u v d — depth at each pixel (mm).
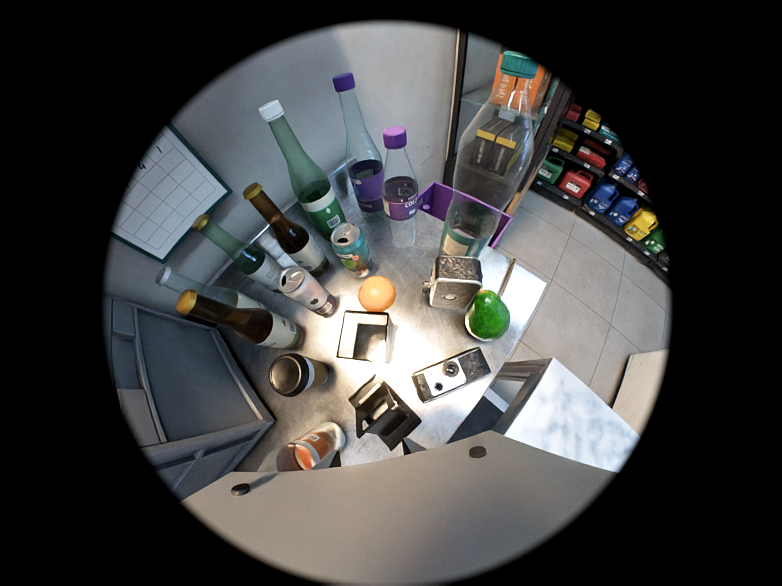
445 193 771
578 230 1301
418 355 326
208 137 210
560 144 1055
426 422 285
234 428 223
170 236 236
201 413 203
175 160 182
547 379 291
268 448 295
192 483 192
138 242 196
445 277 244
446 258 254
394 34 268
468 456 53
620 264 1134
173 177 193
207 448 179
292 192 402
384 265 402
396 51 306
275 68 204
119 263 194
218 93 176
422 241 412
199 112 176
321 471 57
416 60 355
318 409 314
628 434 218
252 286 437
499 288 349
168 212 215
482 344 317
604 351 951
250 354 370
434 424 282
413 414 289
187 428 169
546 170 1283
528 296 335
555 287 1163
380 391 291
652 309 957
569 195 1284
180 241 255
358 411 286
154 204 191
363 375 326
